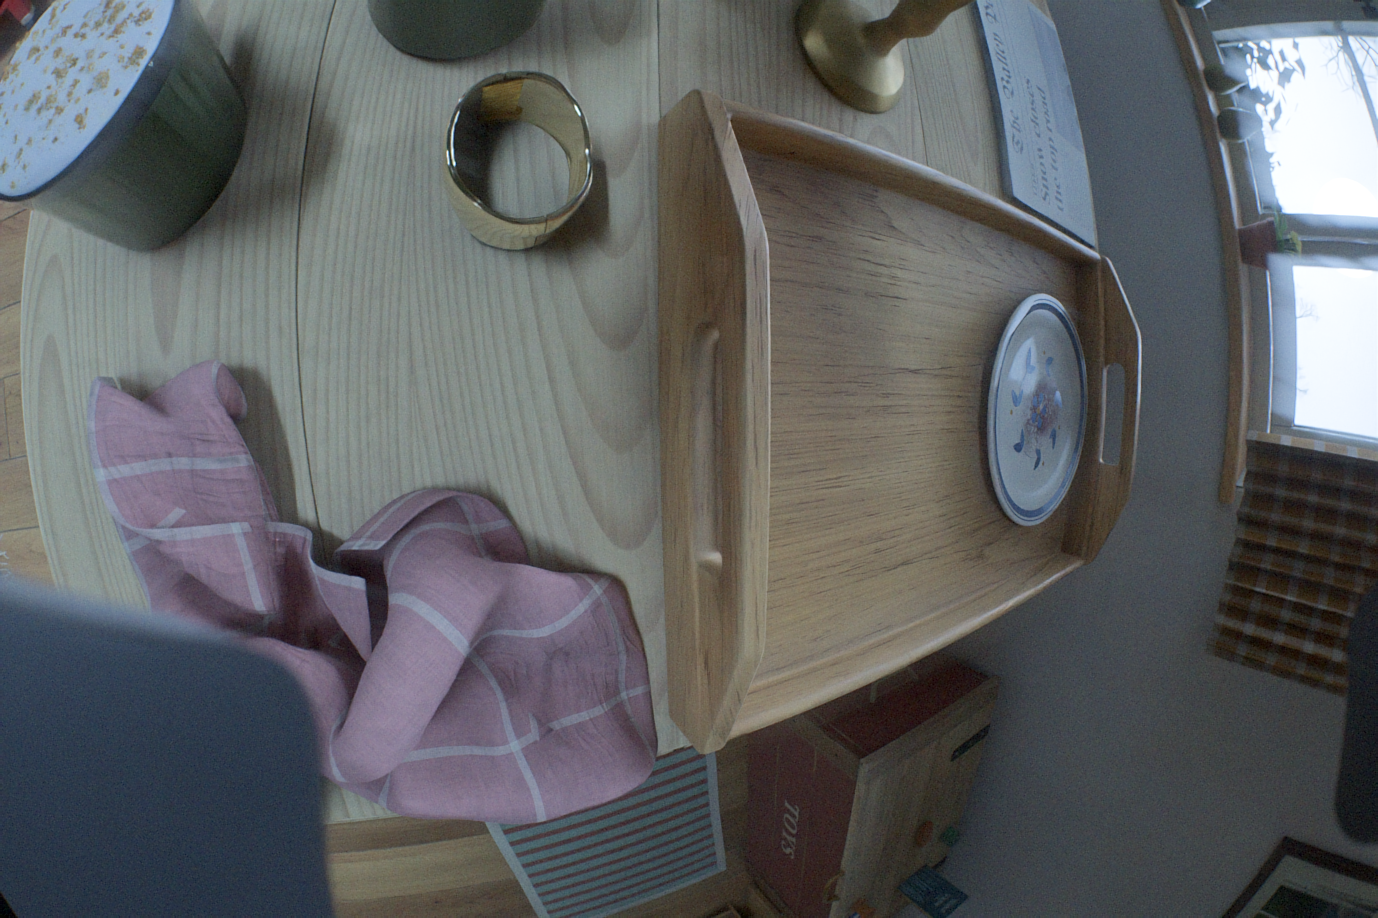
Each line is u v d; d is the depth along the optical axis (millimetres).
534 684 217
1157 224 630
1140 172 630
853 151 232
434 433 197
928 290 303
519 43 184
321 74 146
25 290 85
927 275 301
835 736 917
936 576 342
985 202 285
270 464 165
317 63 144
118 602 128
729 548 191
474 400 203
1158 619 699
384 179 171
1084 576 854
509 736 193
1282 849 313
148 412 113
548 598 193
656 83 216
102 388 100
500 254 199
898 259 288
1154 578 712
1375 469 282
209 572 124
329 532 180
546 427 218
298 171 152
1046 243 350
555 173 203
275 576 154
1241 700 514
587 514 231
